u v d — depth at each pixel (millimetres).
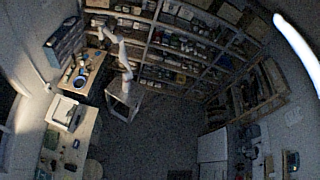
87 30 1531
